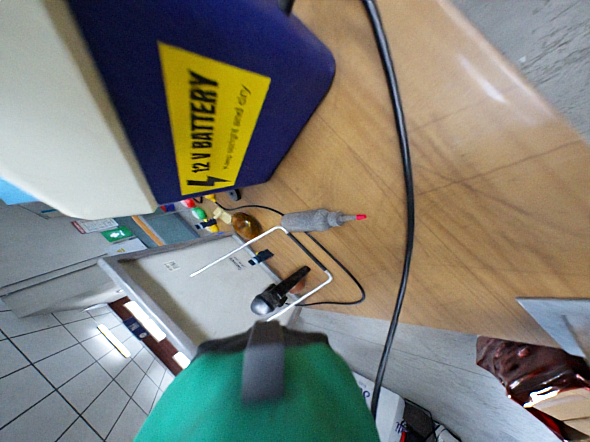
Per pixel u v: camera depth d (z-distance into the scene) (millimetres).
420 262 221
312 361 78
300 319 3349
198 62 94
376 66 141
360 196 218
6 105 71
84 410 2424
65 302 3138
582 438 586
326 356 82
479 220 158
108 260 271
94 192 134
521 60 472
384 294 300
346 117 176
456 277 203
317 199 266
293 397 57
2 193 2730
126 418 2863
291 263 458
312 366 74
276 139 201
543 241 141
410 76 132
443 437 2393
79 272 3242
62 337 3074
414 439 1953
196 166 171
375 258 264
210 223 613
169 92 99
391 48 130
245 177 249
